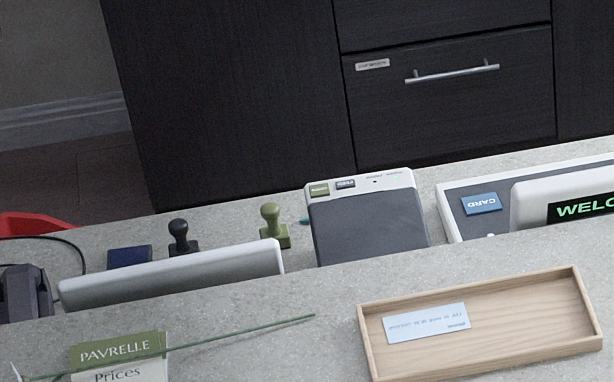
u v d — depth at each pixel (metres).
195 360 1.941
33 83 3.951
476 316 1.974
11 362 1.945
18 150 4.036
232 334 1.954
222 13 3.439
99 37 3.915
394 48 3.610
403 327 1.962
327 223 2.227
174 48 3.465
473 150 3.848
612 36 3.713
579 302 1.988
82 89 3.993
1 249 2.396
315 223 2.228
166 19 3.417
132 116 3.546
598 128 3.870
